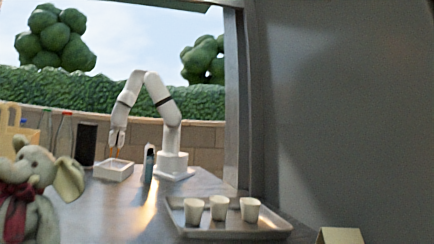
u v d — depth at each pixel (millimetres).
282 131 657
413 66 345
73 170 406
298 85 621
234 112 871
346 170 439
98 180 790
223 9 1073
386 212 349
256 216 503
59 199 590
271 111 723
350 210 412
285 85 675
